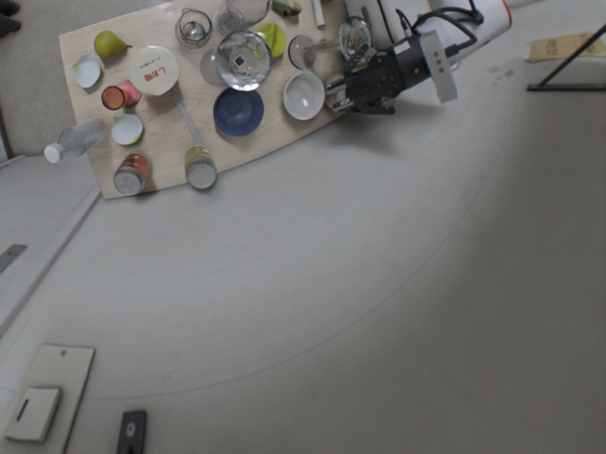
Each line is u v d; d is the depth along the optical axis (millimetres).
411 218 112
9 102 1112
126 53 527
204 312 107
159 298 133
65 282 148
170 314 108
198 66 530
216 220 290
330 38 565
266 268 154
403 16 235
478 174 87
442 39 164
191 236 260
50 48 1213
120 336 77
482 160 95
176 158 477
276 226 228
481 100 171
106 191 444
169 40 540
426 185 137
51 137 1092
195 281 158
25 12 1252
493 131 109
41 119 1111
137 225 315
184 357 57
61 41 523
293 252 164
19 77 1156
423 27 198
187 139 489
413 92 392
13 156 1029
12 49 1191
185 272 178
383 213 148
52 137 1092
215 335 76
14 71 1161
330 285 94
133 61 421
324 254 139
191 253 217
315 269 123
